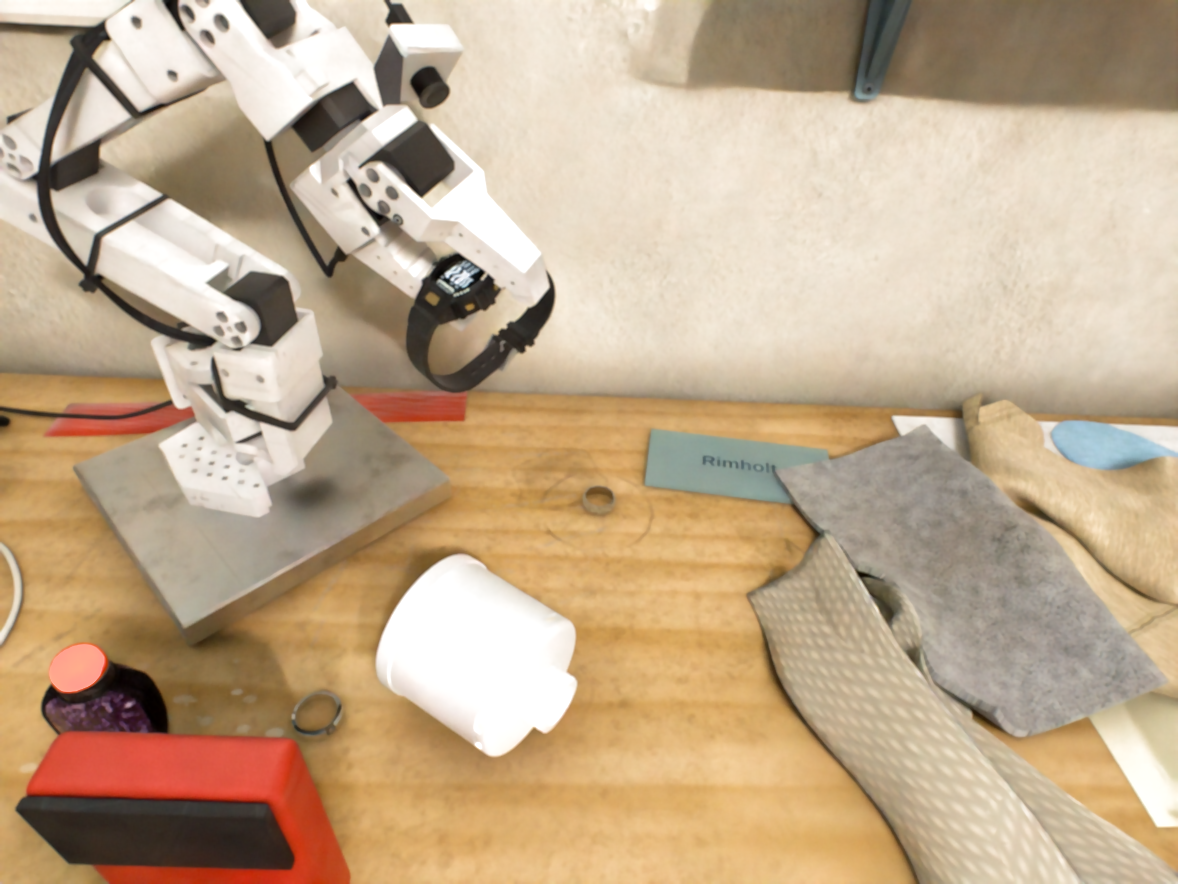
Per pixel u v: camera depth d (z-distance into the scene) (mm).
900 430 563
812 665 372
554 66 440
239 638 400
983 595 425
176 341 454
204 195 494
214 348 385
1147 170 483
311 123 309
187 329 456
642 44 433
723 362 580
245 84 291
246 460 477
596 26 427
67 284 542
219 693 374
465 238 319
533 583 437
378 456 492
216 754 207
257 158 481
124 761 204
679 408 579
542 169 480
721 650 406
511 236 326
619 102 453
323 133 311
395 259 348
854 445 552
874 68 430
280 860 212
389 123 305
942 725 320
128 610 411
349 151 310
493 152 476
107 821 197
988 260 524
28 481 486
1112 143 472
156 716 325
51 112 301
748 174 480
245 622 408
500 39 436
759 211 496
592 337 559
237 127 467
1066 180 489
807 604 401
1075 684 384
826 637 376
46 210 318
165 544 425
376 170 299
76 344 575
